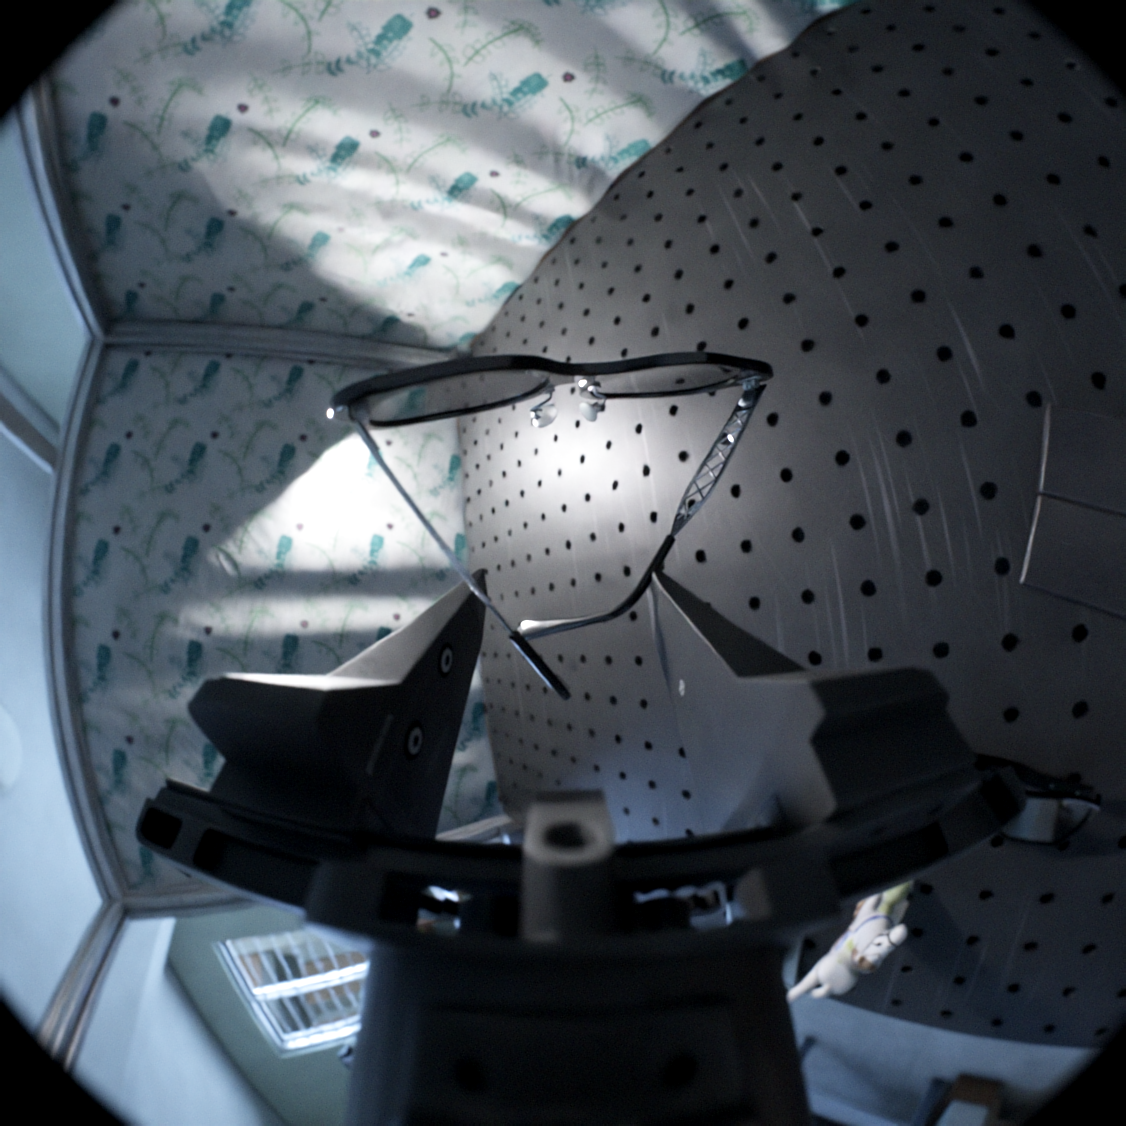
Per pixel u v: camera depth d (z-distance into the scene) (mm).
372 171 363
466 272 600
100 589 402
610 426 483
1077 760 130
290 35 152
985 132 120
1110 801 103
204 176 266
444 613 97
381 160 353
